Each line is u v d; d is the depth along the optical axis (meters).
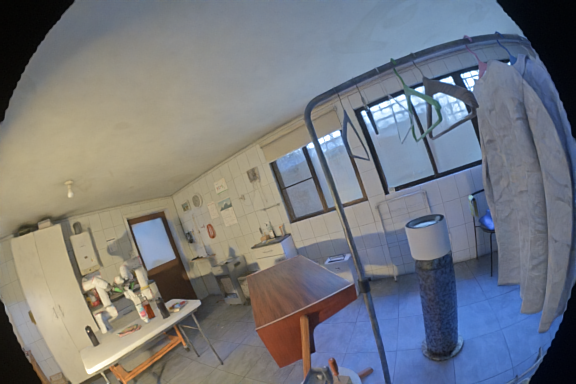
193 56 0.970
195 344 2.321
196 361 1.938
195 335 2.570
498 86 0.276
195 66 1.060
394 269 2.369
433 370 0.950
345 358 1.432
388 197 2.255
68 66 0.511
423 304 1.097
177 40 0.802
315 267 1.727
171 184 3.360
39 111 0.575
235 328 2.500
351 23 1.047
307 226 2.813
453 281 0.977
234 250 3.562
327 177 0.590
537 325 0.586
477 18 0.809
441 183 1.947
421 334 1.319
